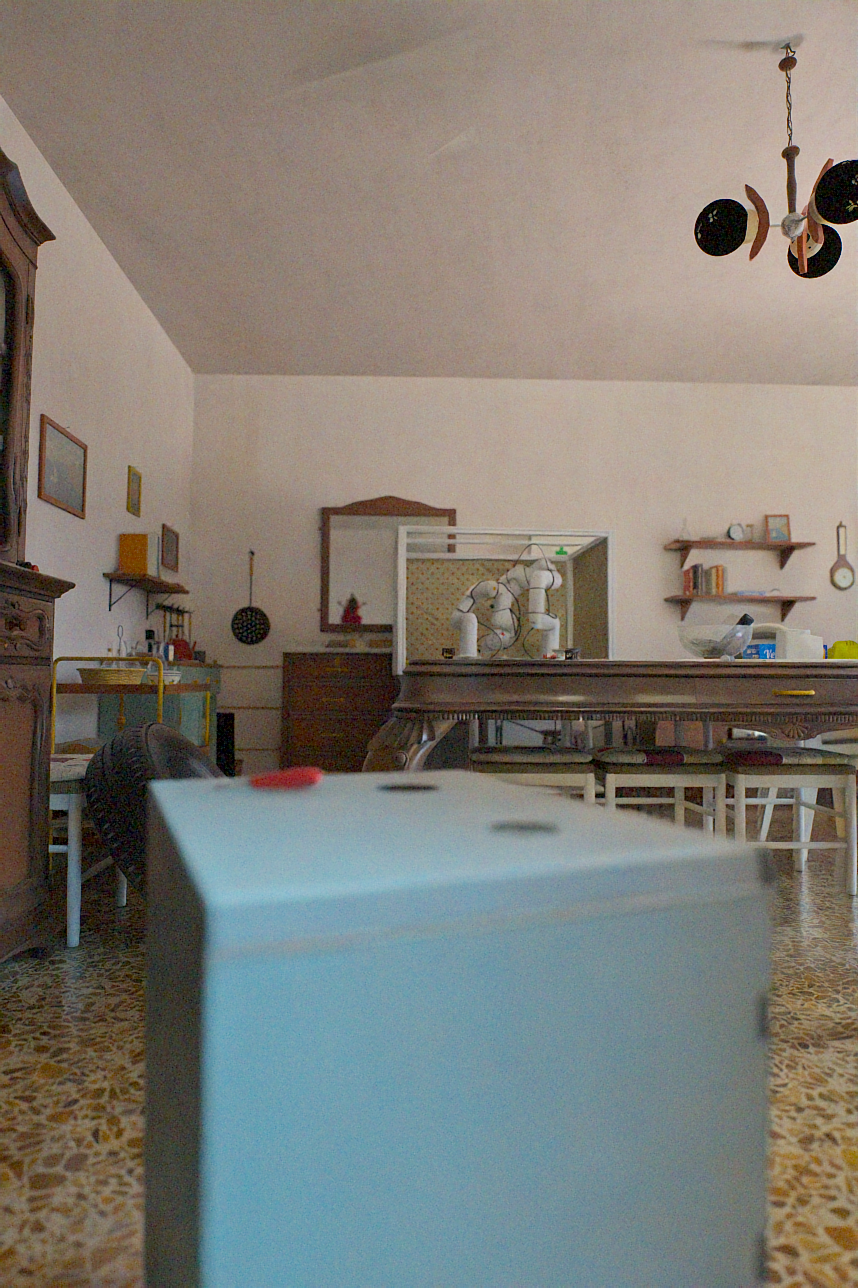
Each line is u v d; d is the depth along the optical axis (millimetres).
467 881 528
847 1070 1521
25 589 1914
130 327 3958
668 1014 586
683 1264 584
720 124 2774
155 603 4416
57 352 3131
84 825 2590
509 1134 534
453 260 3725
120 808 2005
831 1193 1149
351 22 2351
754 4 2264
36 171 2919
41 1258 1006
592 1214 556
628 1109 570
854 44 2400
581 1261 551
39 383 2981
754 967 619
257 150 2941
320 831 674
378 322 4388
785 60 2390
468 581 4562
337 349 4755
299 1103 481
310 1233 480
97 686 2825
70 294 3242
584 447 5196
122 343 3850
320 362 4954
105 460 3654
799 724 2045
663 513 5189
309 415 5163
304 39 2416
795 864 3152
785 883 2951
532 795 893
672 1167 583
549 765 2807
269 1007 477
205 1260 458
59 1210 1101
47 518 3066
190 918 548
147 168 3046
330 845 618
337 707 4578
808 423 5238
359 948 499
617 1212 564
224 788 929
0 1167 1196
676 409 5221
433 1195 511
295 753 4562
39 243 2181
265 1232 470
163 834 755
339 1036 492
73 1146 1256
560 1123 549
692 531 5188
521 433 5190
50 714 2079
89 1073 1493
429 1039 515
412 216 3368
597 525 5175
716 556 5184
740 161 2975
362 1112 496
